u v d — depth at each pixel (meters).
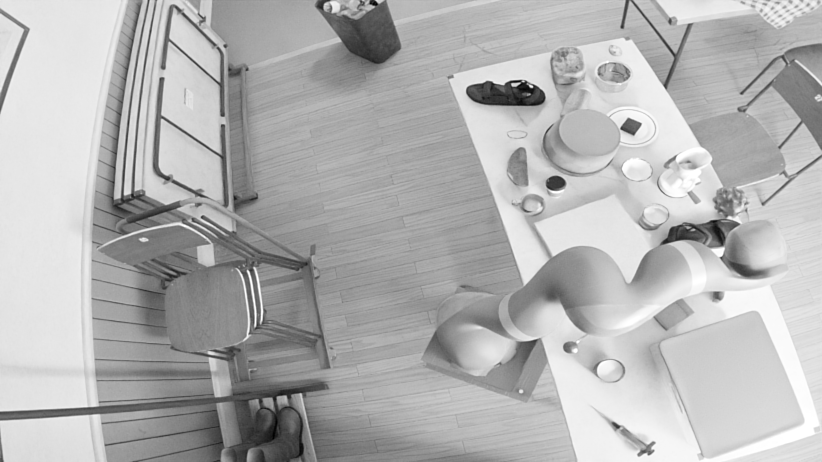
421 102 2.676
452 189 2.455
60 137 1.728
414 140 2.601
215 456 2.032
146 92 2.079
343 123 2.748
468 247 2.336
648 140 1.528
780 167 1.678
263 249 2.590
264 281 2.378
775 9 1.618
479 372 1.432
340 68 2.906
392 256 2.408
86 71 1.956
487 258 2.297
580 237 1.461
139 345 1.856
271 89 2.981
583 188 1.544
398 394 2.176
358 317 2.343
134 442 1.608
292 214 2.620
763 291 1.303
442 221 2.410
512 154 1.628
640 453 1.219
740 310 1.304
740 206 1.307
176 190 2.162
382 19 2.495
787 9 1.616
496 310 1.057
